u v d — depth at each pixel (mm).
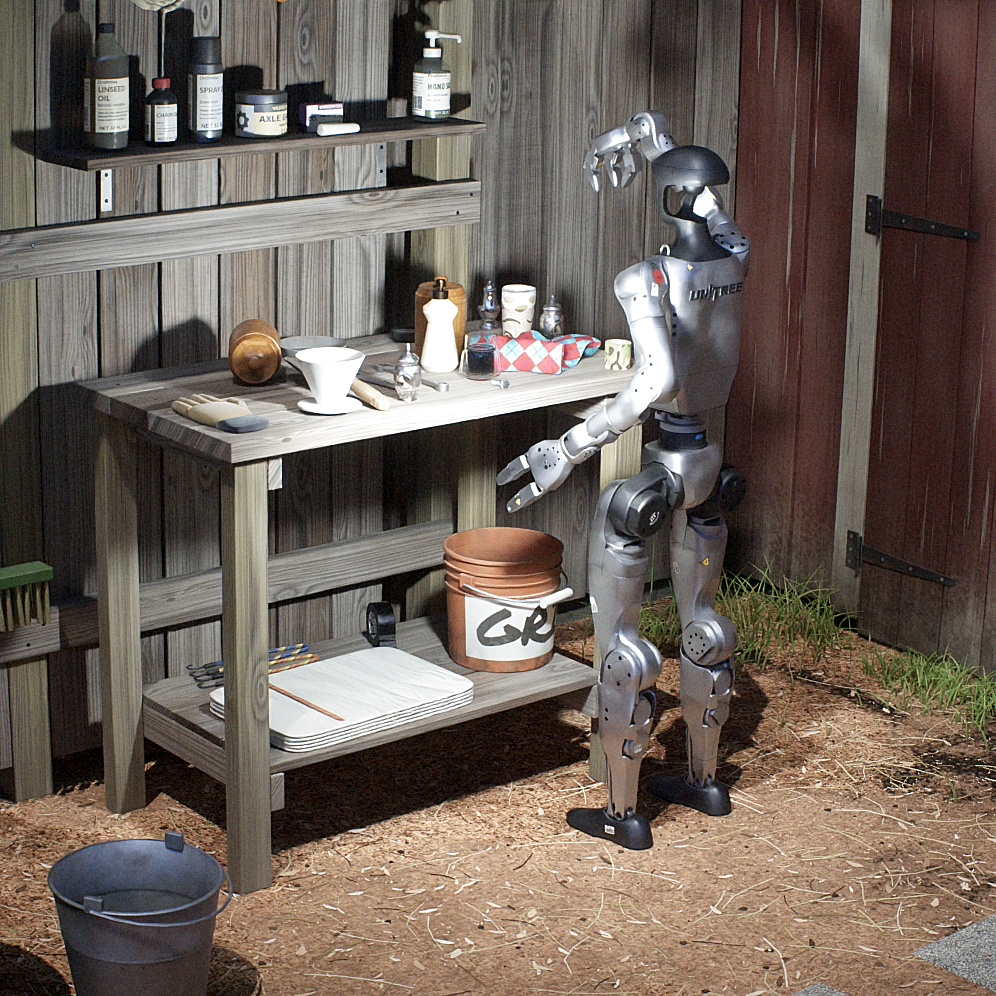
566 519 5685
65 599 4615
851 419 5621
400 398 4316
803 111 5575
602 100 5463
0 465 4457
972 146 5194
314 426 4130
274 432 4085
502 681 4713
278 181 4721
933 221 5313
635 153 4612
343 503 5018
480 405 4348
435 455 5150
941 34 5198
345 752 4376
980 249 5223
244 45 4589
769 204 5741
